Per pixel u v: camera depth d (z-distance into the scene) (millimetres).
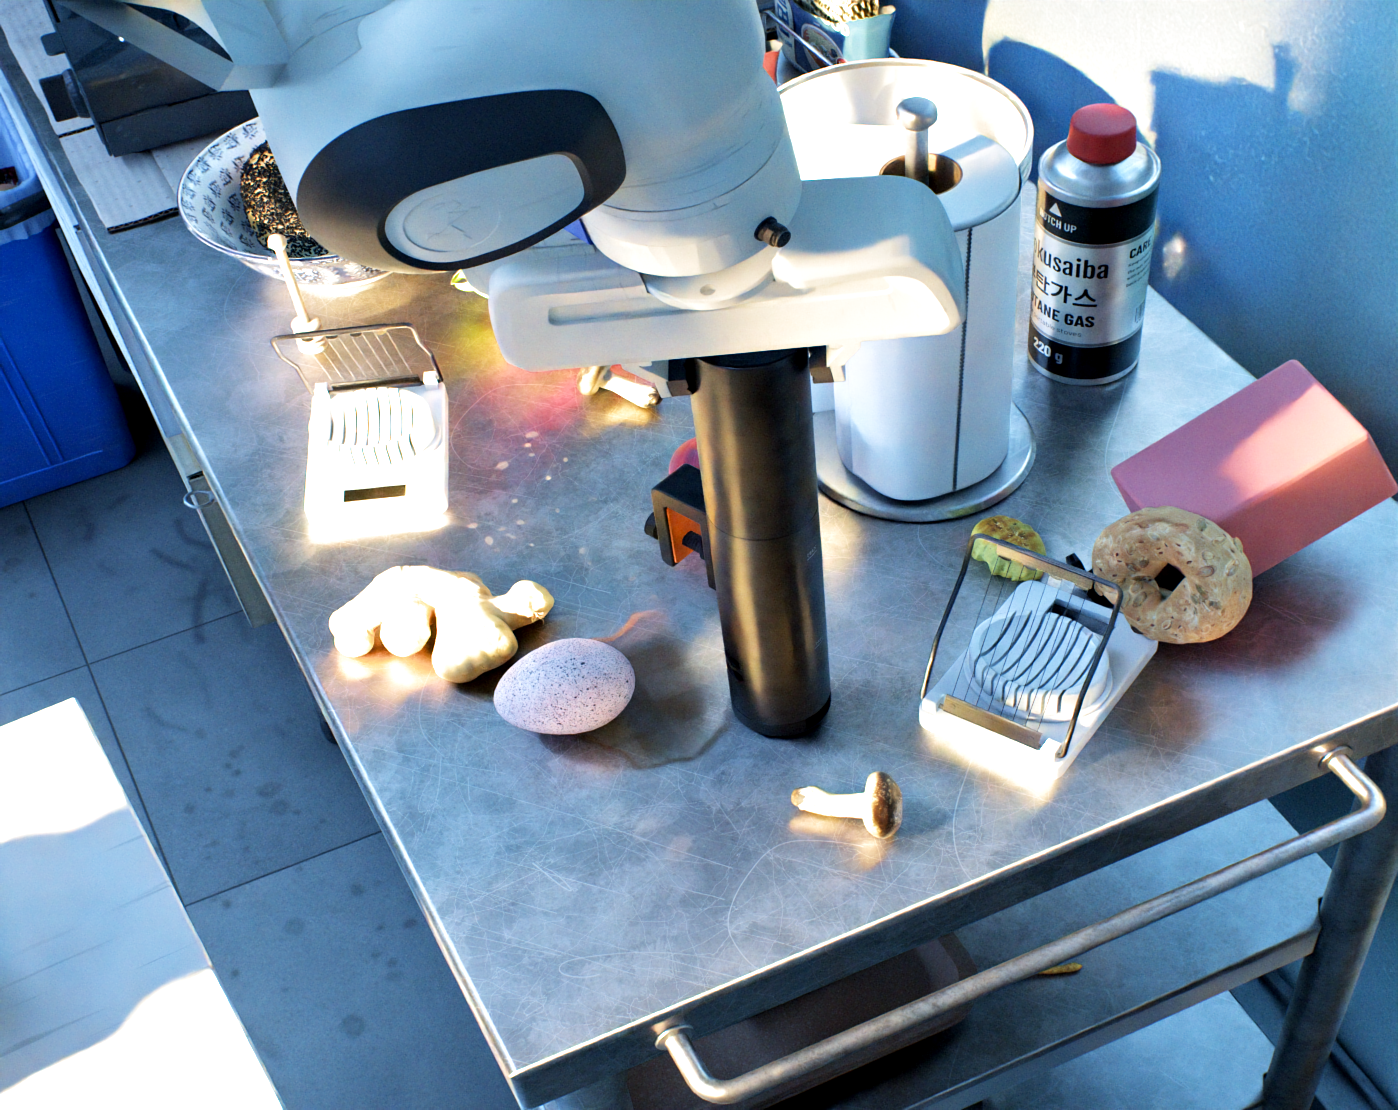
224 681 2289
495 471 1312
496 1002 1031
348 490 1310
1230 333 2288
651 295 843
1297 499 1132
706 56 685
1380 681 1134
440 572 1205
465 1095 1897
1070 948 1050
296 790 2170
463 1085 1905
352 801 2154
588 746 1144
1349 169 2799
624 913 1063
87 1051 1004
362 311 1441
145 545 2456
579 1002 1027
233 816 2152
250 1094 980
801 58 1586
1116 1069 1699
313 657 1209
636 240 770
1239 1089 1677
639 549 1252
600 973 1038
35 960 1044
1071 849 1075
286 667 2297
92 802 1115
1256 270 2259
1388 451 2257
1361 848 1337
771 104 749
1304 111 2120
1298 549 1172
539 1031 1017
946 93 1444
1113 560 1128
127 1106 980
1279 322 2295
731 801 1109
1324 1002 1506
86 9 714
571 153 683
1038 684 1120
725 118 717
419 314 1434
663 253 774
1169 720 1126
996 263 1117
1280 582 1192
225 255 1501
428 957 2008
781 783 1116
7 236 2209
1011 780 1105
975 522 1246
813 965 1046
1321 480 1126
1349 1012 1810
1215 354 1339
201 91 1561
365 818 2136
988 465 1250
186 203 1434
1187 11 1910
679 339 874
